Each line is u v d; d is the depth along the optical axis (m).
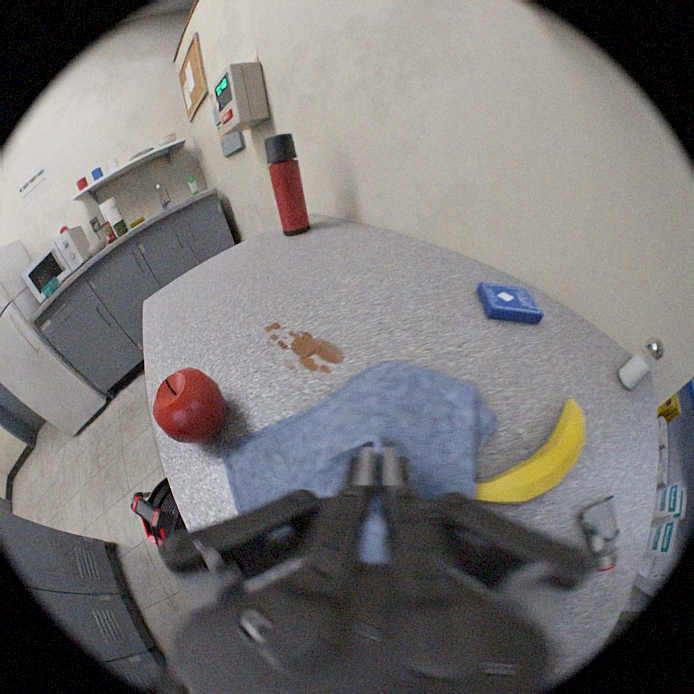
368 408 0.180
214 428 0.179
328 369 0.242
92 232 0.860
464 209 0.348
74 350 0.791
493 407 0.190
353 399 0.194
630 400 0.143
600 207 0.148
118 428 0.984
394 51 0.175
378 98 0.282
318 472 0.149
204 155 1.047
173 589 0.436
